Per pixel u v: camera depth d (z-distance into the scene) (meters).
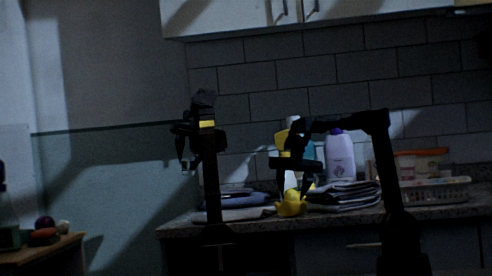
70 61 3.437
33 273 2.978
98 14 3.411
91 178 3.444
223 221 2.773
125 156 3.419
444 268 2.671
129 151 3.415
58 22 3.438
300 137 2.747
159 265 3.416
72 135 3.448
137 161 3.412
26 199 3.317
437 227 2.669
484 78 3.185
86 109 3.435
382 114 2.450
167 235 2.780
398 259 2.371
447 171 2.985
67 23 3.432
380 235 2.388
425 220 2.688
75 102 3.441
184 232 2.771
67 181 3.460
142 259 3.426
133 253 3.431
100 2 3.408
